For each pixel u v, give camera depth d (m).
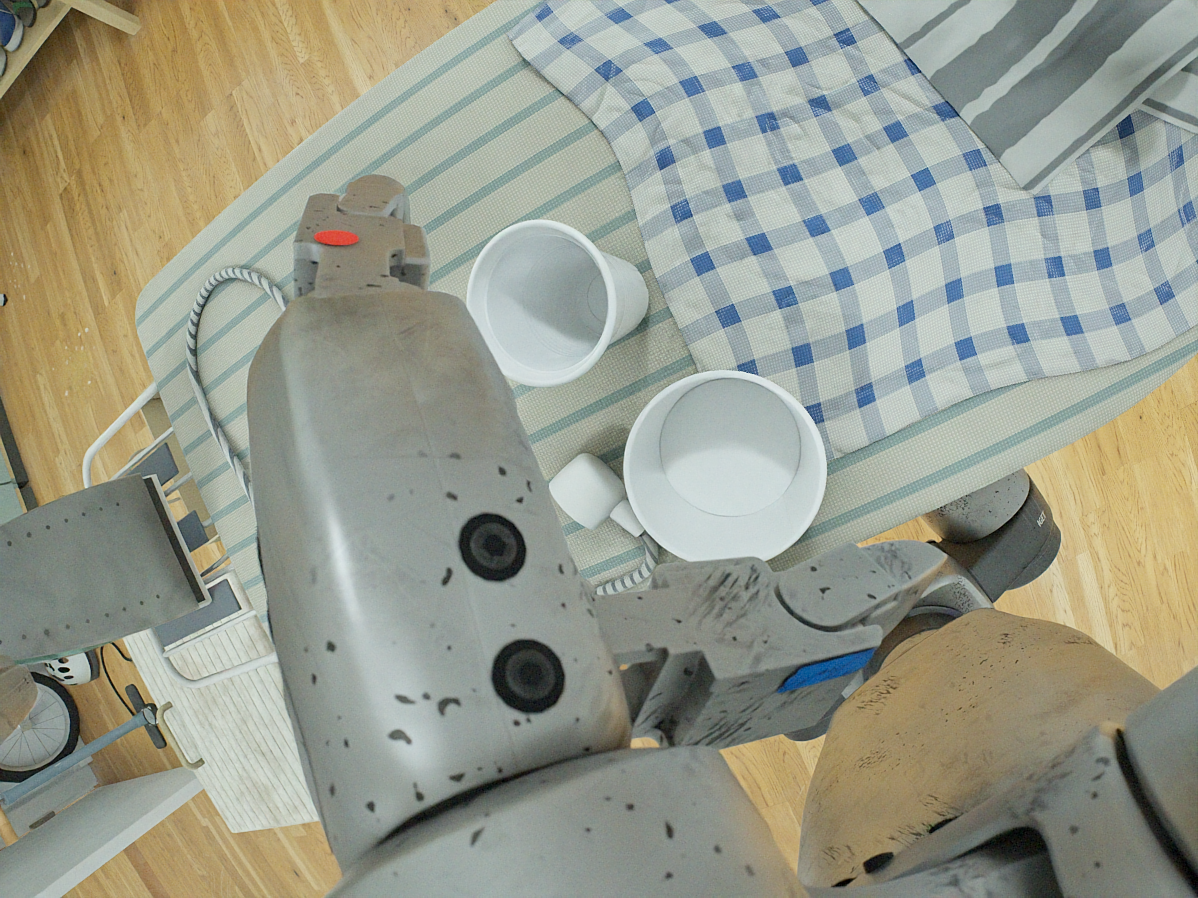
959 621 0.345
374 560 0.066
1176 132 0.251
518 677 0.065
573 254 0.311
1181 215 0.257
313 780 0.066
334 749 0.062
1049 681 0.234
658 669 0.095
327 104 1.317
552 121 0.338
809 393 0.325
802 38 0.297
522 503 0.078
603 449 0.359
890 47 0.286
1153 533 1.009
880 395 0.315
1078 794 0.052
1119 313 0.275
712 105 0.314
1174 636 1.017
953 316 0.300
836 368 0.320
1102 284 0.276
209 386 0.427
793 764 1.266
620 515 0.340
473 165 0.354
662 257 0.334
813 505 0.276
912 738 0.273
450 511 0.072
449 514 0.072
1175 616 1.012
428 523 0.070
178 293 0.424
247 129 1.381
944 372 0.305
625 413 0.353
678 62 0.313
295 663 0.066
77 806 1.791
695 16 0.309
